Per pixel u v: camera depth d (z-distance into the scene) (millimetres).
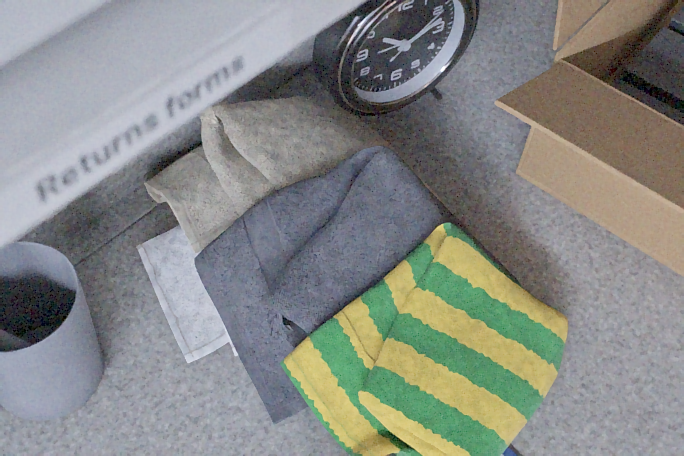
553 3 862
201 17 193
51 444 566
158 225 675
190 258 641
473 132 752
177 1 196
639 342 635
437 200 622
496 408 558
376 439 557
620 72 798
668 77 721
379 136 686
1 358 496
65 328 509
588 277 667
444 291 580
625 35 752
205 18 193
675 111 698
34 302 589
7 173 164
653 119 583
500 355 575
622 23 716
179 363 605
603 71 762
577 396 606
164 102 186
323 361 550
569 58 640
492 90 784
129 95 178
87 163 179
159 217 680
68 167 175
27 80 179
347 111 706
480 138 748
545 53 817
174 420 580
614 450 584
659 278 670
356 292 577
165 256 645
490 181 719
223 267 593
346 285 573
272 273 586
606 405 603
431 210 611
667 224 648
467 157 734
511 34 831
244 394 594
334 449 574
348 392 557
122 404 585
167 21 192
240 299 593
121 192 682
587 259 677
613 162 518
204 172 647
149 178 700
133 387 593
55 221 641
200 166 657
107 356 606
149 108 183
